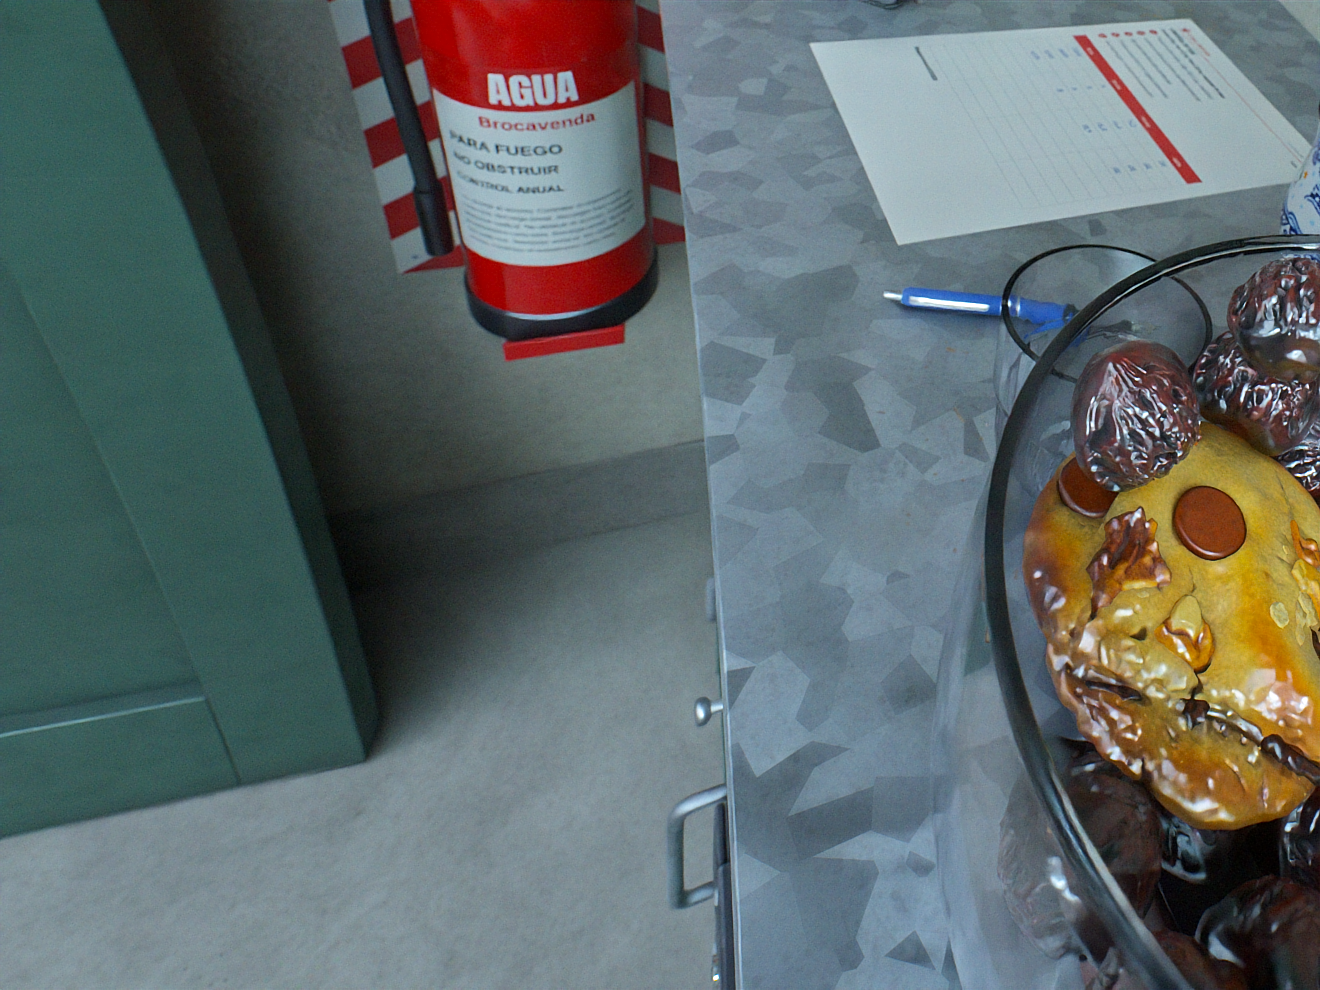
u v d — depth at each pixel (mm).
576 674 1259
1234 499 339
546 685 1246
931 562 426
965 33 767
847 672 387
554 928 1086
